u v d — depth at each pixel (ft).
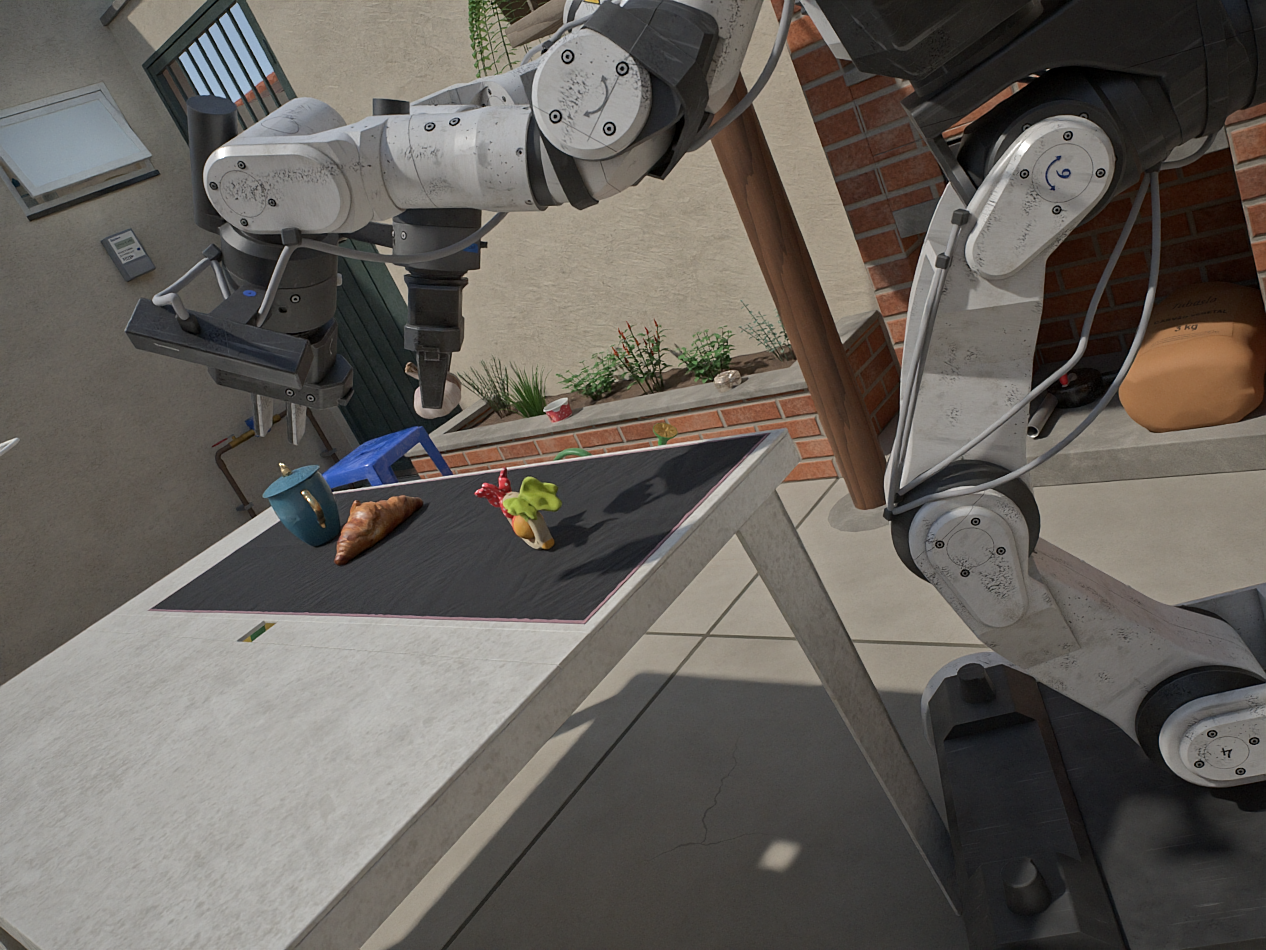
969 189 2.881
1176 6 2.556
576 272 11.333
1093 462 6.837
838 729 5.735
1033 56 2.658
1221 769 3.341
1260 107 5.248
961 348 3.029
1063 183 2.701
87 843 3.042
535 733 2.689
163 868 2.695
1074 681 3.483
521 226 11.454
